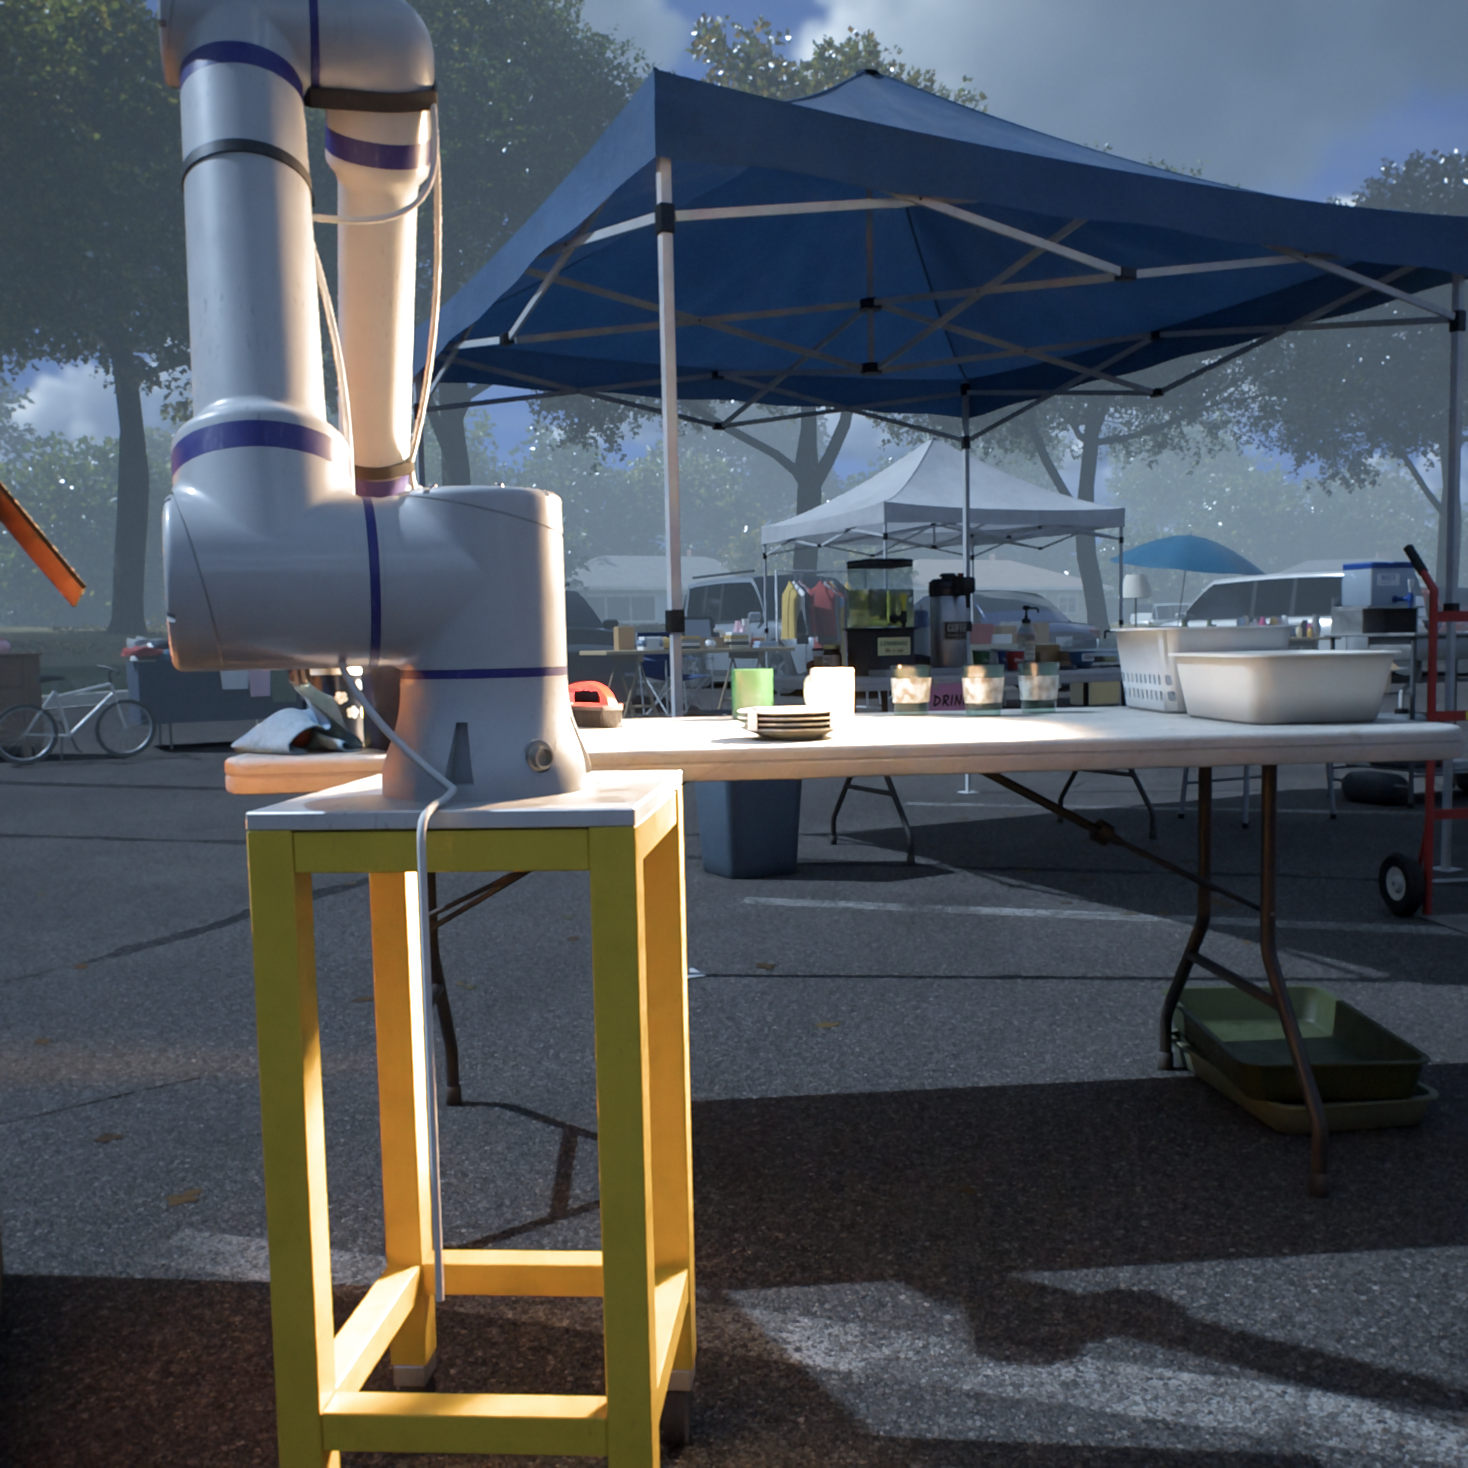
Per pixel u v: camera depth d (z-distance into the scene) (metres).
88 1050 2.988
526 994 3.392
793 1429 1.501
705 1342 1.691
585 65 31.173
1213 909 4.258
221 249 1.234
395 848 1.141
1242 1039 2.690
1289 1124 2.336
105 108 24.353
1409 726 2.006
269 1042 1.160
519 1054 2.896
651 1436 1.168
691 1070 2.764
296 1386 1.185
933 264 6.292
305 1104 1.165
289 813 1.142
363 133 1.413
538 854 1.133
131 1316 1.786
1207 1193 2.108
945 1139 2.357
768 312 5.189
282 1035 1.159
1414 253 4.531
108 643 26.530
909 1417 1.519
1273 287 5.439
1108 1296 1.787
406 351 1.599
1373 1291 1.786
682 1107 1.436
